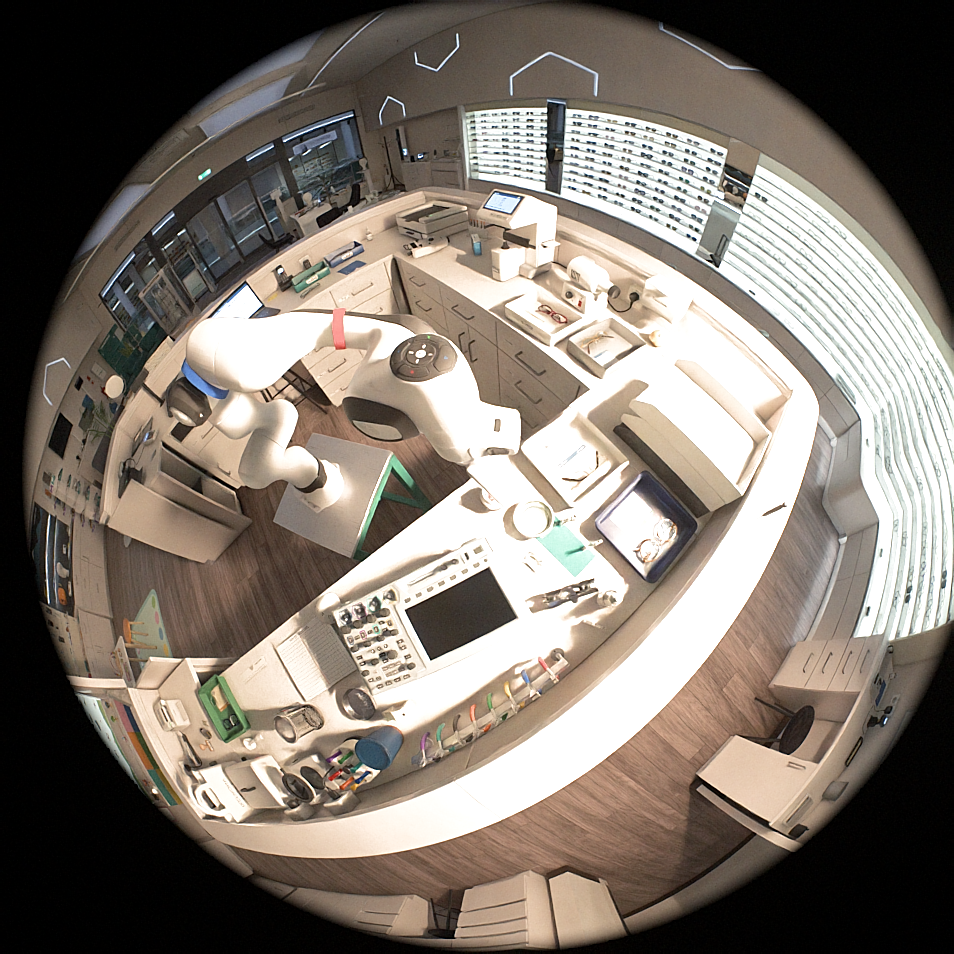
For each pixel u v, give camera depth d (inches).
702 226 72.19
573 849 28.19
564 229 39.17
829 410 64.38
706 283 84.83
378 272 54.42
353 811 11.67
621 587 25.35
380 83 67.37
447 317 54.81
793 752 21.33
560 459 30.54
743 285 74.19
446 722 20.70
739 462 24.23
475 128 97.11
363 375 12.74
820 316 53.04
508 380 52.14
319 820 9.05
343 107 91.26
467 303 45.04
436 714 21.03
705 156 44.44
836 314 43.72
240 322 10.69
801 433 21.93
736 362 31.92
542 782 12.23
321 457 39.29
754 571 17.08
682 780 35.07
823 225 27.09
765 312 70.23
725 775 26.38
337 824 8.99
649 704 14.17
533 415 53.06
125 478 26.94
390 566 26.81
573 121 62.60
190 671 19.25
